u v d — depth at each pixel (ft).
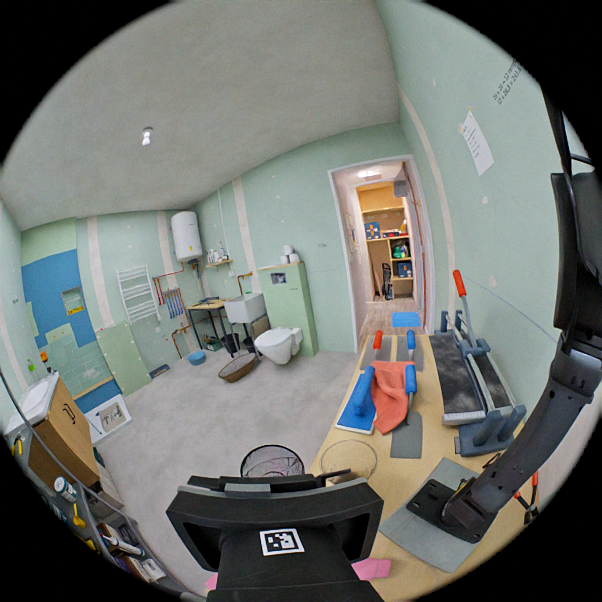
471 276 2.124
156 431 3.675
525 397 0.588
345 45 1.053
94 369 4.291
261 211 7.066
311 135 4.798
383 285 13.107
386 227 12.160
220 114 2.927
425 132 2.201
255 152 5.393
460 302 2.713
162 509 1.343
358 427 1.228
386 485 0.699
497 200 0.994
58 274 3.082
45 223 2.069
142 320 6.994
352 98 2.861
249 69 1.653
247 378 6.447
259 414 4.575
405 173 6.265
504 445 0.429
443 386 1.264
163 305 8.072
